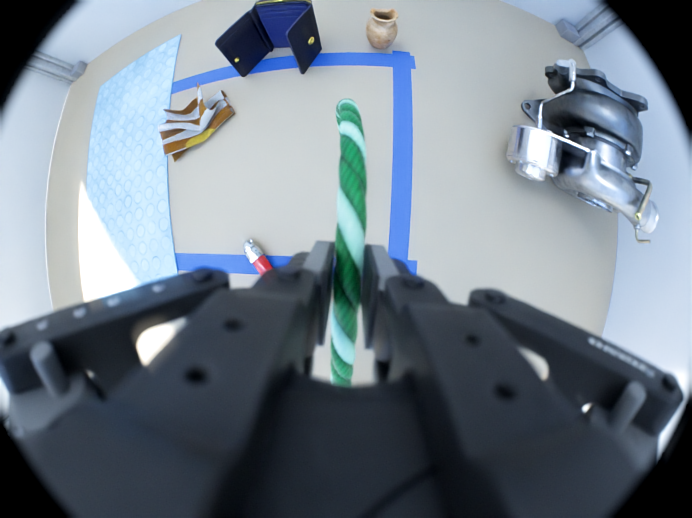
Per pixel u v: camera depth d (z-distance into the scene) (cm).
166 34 29.1
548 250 30.9
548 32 24.4
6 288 22.4
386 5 27.1
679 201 12.1
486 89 28.4
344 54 29.1
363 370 34.8
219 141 31.8
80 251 36.0
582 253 30.4
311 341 6.0
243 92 30.6
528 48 26.0
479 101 28.8
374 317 6.8
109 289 35.9
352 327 9.8
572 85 15.6
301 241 33.0
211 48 29.6
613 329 28.9
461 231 31.6
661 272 17.7
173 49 29.4
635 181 16.2
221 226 33.3
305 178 31.9
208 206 33.1
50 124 29.5
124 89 30.7
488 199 30.7
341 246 8.9
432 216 31.6
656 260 19.0
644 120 15.7
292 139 31.3
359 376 35.0
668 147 11.8
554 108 21.1
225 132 31.6
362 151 9.8
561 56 25.2
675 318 13.3
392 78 29.3
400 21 27.5
